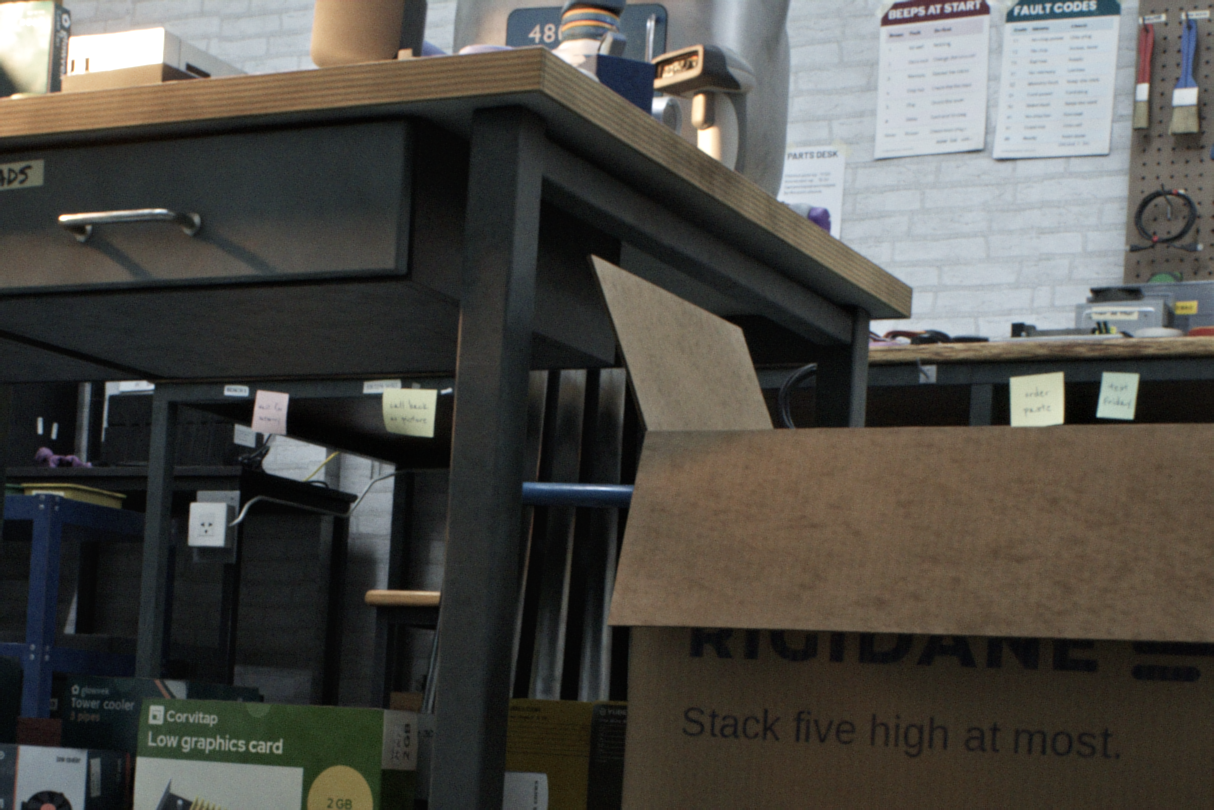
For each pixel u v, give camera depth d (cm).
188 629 504.3
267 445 497.0
